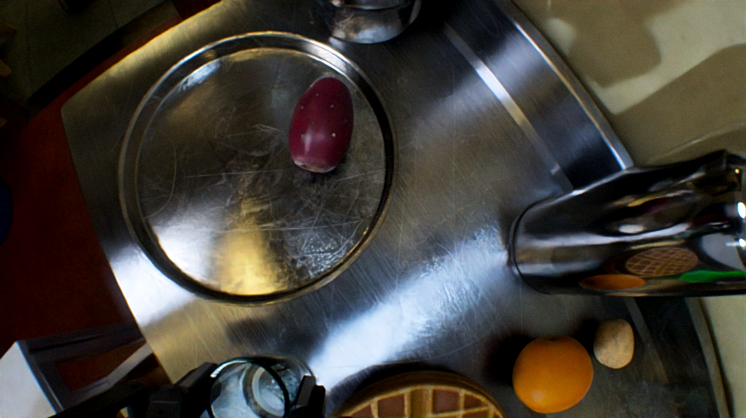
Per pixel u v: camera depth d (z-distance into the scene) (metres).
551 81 0.262
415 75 0.326
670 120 0.195
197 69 0.306
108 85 0.297
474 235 0.296
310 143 0.251
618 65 0.216
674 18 0.150
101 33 1.231
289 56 0.318
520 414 0.263
